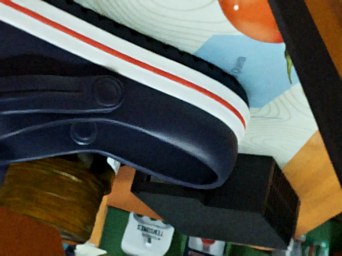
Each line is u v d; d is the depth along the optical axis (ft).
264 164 1.722
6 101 1.153
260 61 1.298
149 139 1.511
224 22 1.204
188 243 4.088
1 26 1.195
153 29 1.294
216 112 1.331
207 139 1.305
